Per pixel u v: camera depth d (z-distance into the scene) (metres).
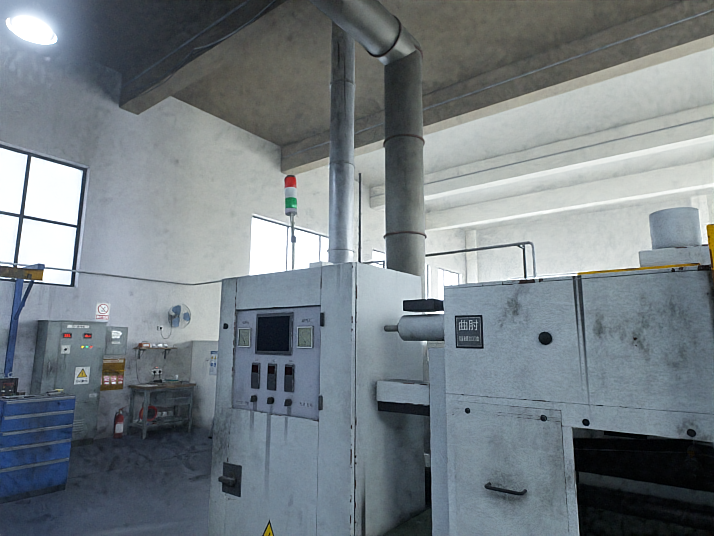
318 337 1.733
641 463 1.482
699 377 1.054
